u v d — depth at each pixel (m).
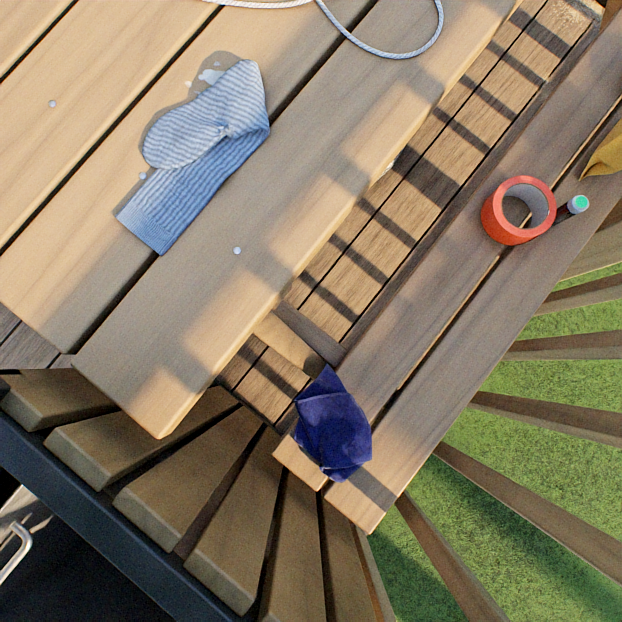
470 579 0.518
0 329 1.166
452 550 0.621
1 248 0.451
